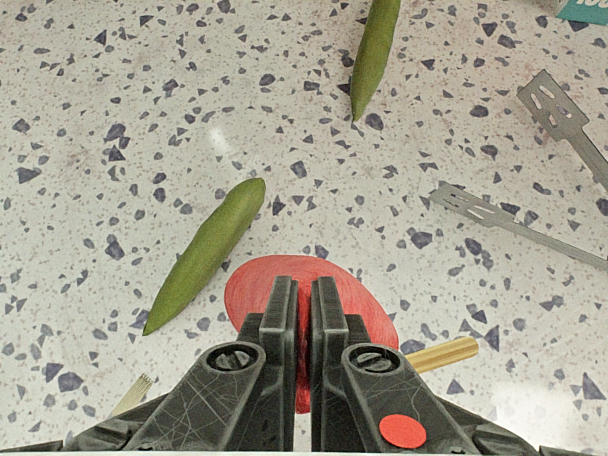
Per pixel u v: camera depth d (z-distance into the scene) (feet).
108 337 1.042
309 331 0.328
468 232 1.130
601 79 1.298
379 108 1.267
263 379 0.203
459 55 1.333
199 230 1.034
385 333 0.662
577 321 1.049
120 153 1.220
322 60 1.330
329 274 0.446
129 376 1.011
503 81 1.298
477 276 1.089
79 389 1.001
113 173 1.198
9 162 1.212
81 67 1.326
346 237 1.128
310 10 1.401
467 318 1.053
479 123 1.247
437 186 1.177
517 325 1.046
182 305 1.011
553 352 1.024
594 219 1.141
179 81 1.305
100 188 1.182
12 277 1.096
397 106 1.269
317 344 0.231
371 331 0.585
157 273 1.097
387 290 1.078
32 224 1.146
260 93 1.288
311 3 1.411
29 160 1.214
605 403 0.984
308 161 1.207
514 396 0.990
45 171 1.201
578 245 1.116
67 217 1.152
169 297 0.987
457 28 1.371
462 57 1.330
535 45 1.345
